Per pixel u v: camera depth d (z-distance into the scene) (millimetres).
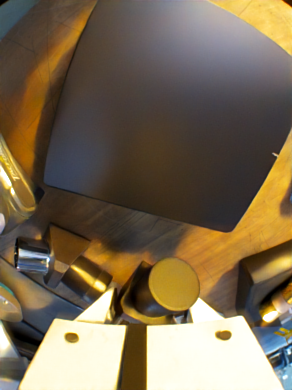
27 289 247
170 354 72
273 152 123
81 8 98
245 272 224
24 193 143
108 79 97
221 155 124
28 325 307
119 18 79
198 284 136
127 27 82
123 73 96
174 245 217
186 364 65
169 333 86
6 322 324
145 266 172
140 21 80
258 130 115
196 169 128
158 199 137
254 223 210
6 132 143
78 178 126
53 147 114
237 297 281
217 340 77
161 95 104
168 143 118
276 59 89
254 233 218
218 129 115
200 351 72
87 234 203
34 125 144
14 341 320
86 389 51
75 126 109
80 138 113
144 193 134
